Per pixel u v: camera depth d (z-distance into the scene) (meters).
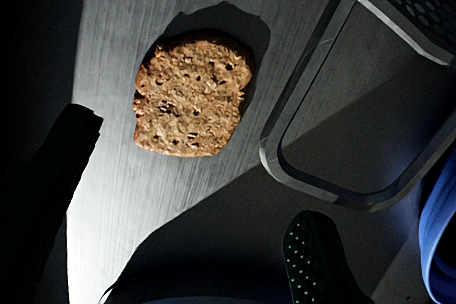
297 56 0.165
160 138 0.181
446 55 0.088
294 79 0.094
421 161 0.108
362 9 0.153
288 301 0.238
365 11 0.153
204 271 0.237
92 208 0.212
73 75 0.168
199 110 0.172
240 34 0.160
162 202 0.210
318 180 0.112
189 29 0.158
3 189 0.067
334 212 0.216
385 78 0.171
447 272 0.238
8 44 0.157
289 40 0.161
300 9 0.153
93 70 0.167
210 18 0.155
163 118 0.174
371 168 0.199
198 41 0.155
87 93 0.173
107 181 0.202
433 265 0.235
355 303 0.095
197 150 0.184
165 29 0.158
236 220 0.218
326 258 0.107
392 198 0.114
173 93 0.167
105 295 0.256
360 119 0.183
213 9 0.153
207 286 0.228
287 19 0.156
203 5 0.152
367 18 0.155
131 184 0.203
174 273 0.238
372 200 0.116
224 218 0.217
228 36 0.160
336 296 0.096
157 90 0.167
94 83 0.170
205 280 0.232
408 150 0.193
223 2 0.152
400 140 0.190
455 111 0.100
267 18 0.156
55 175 0.077
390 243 0.233
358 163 0.197
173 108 0.172
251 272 0.241
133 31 0.158
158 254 0.234
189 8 0.153
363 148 0.192
